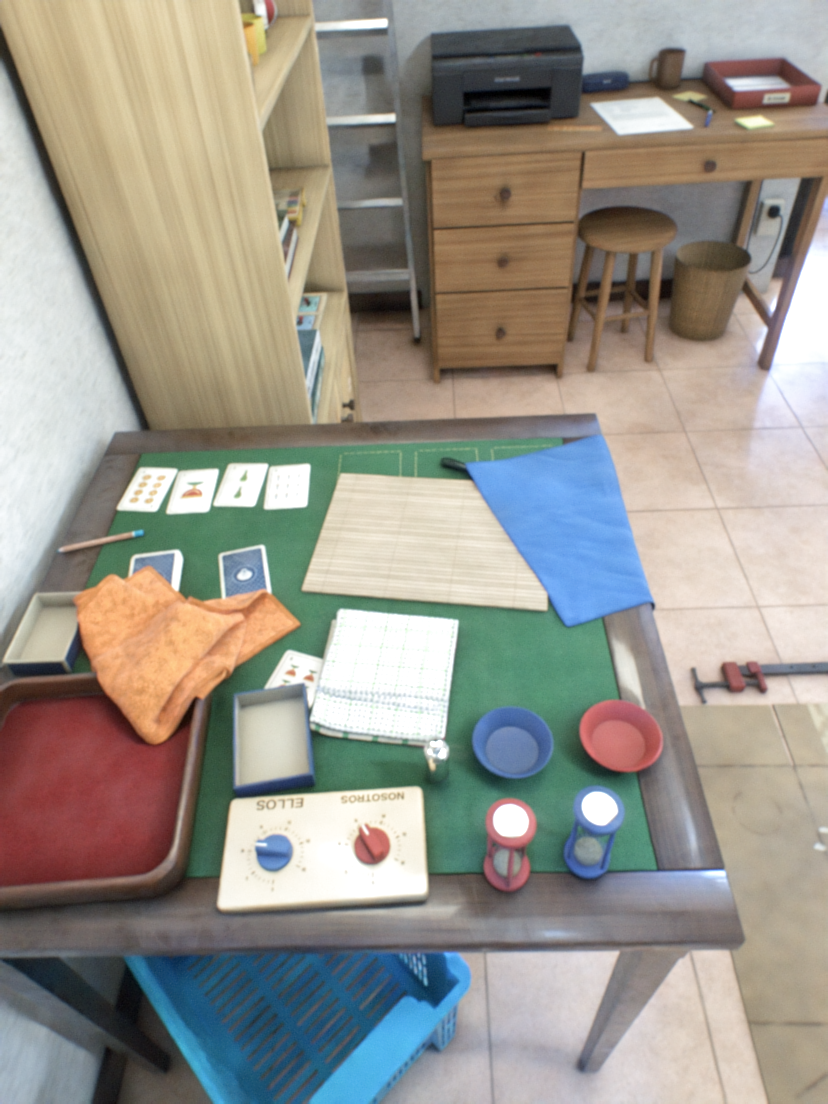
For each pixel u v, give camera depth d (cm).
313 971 130.3
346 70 238.8
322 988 128.4
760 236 275.4
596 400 246.4
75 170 106.0
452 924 66.2
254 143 103.3
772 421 233.6
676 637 177.0
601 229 233.5
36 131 105.8
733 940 64.2
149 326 123.1
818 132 200.3
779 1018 121.7
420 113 247.4
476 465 109.1
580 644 87.0
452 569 95.8
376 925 66.5
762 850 140.7
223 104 99.9
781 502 207.7
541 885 68.2
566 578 93.9
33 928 67.8
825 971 126.1
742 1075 117.0
